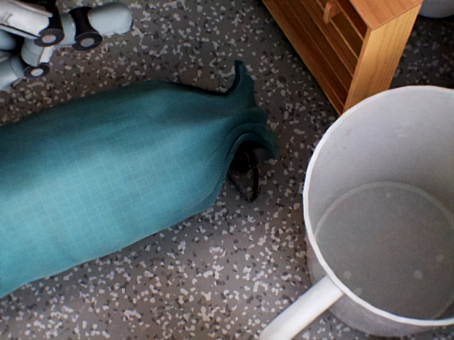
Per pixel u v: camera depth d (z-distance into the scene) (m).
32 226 0.560
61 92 0.656
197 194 0.582
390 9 0.507
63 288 0.624
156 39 0.665
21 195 0.554
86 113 0.579
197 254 0.630
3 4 0.478
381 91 0.624
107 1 0.672
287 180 0.641
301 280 0.625
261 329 0.618
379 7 0.508
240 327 0.618
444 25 0.667
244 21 0.668
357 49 0.559
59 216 0.563
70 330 0.618
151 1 0.671
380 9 0.507
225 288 0.624
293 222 0.634
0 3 0.476
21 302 0.622
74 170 0.559
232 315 0.620
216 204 0.637
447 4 0.643
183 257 0.629
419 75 0.658
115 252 0.630
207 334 0.617
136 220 0.578
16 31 0.490
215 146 0.583
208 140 0.582
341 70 0.610
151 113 0.575
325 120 0.651
